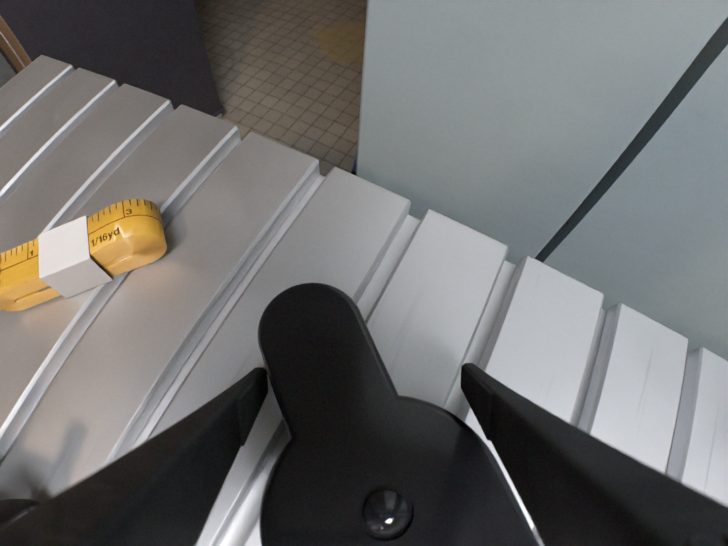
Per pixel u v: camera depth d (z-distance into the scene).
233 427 0.111
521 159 0.270
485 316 0.190
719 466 0.152
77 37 0.664
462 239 0.193
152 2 0.748
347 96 1.268
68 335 0.161
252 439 0.149
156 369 0.157
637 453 0.154
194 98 1.039
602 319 0.194
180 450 0.078
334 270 0.182
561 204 0.283
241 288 0.188
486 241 0.194
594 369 0.179
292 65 1.325
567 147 0.242
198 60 0.964
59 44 0.642
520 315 0.178
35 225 0.181
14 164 0.197
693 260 0.294
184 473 0.077
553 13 0.180
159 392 0.158
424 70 0.249
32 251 0.152
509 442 0.102
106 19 0.690
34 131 0.209
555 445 0.078
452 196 0.337
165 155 0.204
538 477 0.083
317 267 0.182
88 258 0.151
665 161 0.223
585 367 0.170
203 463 0.087
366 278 0.182
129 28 0.747
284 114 1.216
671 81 0.173
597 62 0.188
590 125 0.221
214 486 0.093
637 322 0.181
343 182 0.203
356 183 0.203
